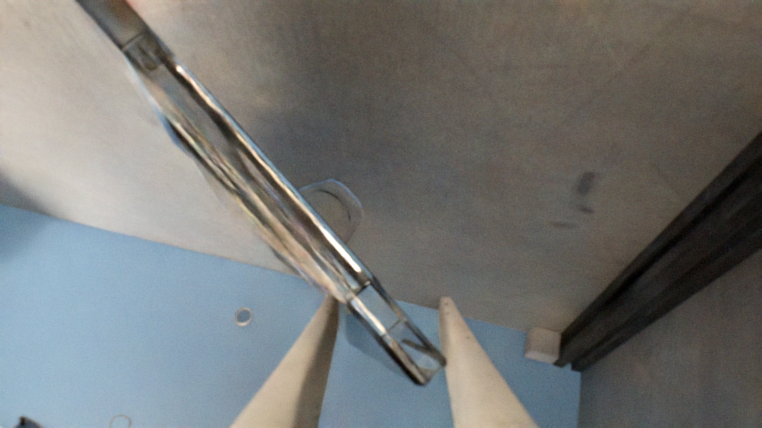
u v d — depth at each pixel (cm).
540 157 30.0
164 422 53.2
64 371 56.2
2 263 63.1
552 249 38.9
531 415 52.0
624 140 27.0
